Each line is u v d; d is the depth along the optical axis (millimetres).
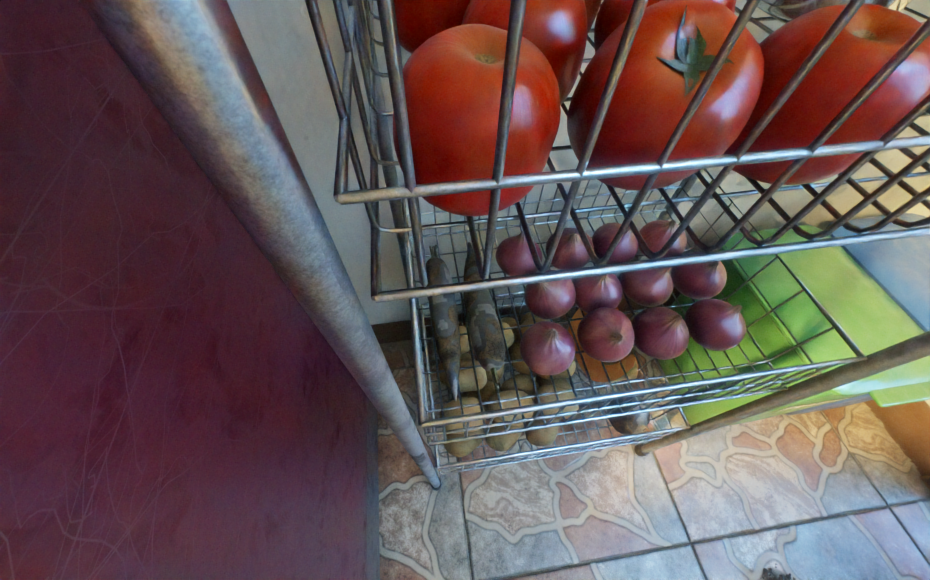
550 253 111
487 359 368
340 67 337
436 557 615
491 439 581
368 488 576
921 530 635
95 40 155
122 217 158
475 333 385
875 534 631
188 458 181
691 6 103
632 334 369
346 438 470
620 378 611
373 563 551
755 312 538
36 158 125
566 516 648
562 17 134
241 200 63
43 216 125
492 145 100
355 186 455
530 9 132
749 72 101
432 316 408
